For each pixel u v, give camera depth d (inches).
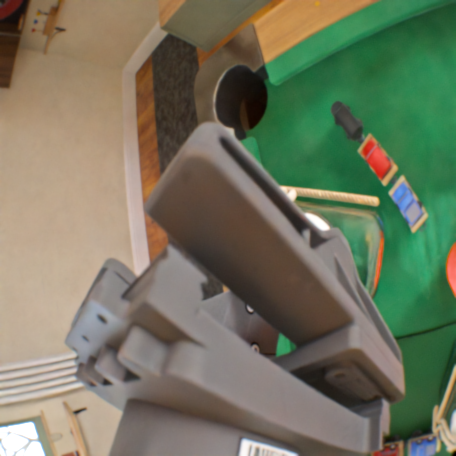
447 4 9.11
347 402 3.05
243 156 1.98
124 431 2.06
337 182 16.45
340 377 2.46
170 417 1.97
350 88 15.34
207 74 22.12
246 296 2.37
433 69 11.04
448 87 10.48
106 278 2.30
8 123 56.05
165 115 81.19
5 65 48.48
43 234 62.61
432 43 10.73
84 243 72.64
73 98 75.51
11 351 47.65
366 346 2.15
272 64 17.68
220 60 21.03
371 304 4.02
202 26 58.27
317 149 17.34
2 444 38.64
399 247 13.61
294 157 18.59
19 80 59.08
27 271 56.81
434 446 9.05
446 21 9.55
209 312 4.83
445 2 8.43
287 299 2.27
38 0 47.08
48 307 59.79
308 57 15.71
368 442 2.24
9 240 53.76
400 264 13.54
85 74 79.98
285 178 19.16
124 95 91.99
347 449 2.06
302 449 2.19
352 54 14.94
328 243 4.40
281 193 2.26
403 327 13.19
